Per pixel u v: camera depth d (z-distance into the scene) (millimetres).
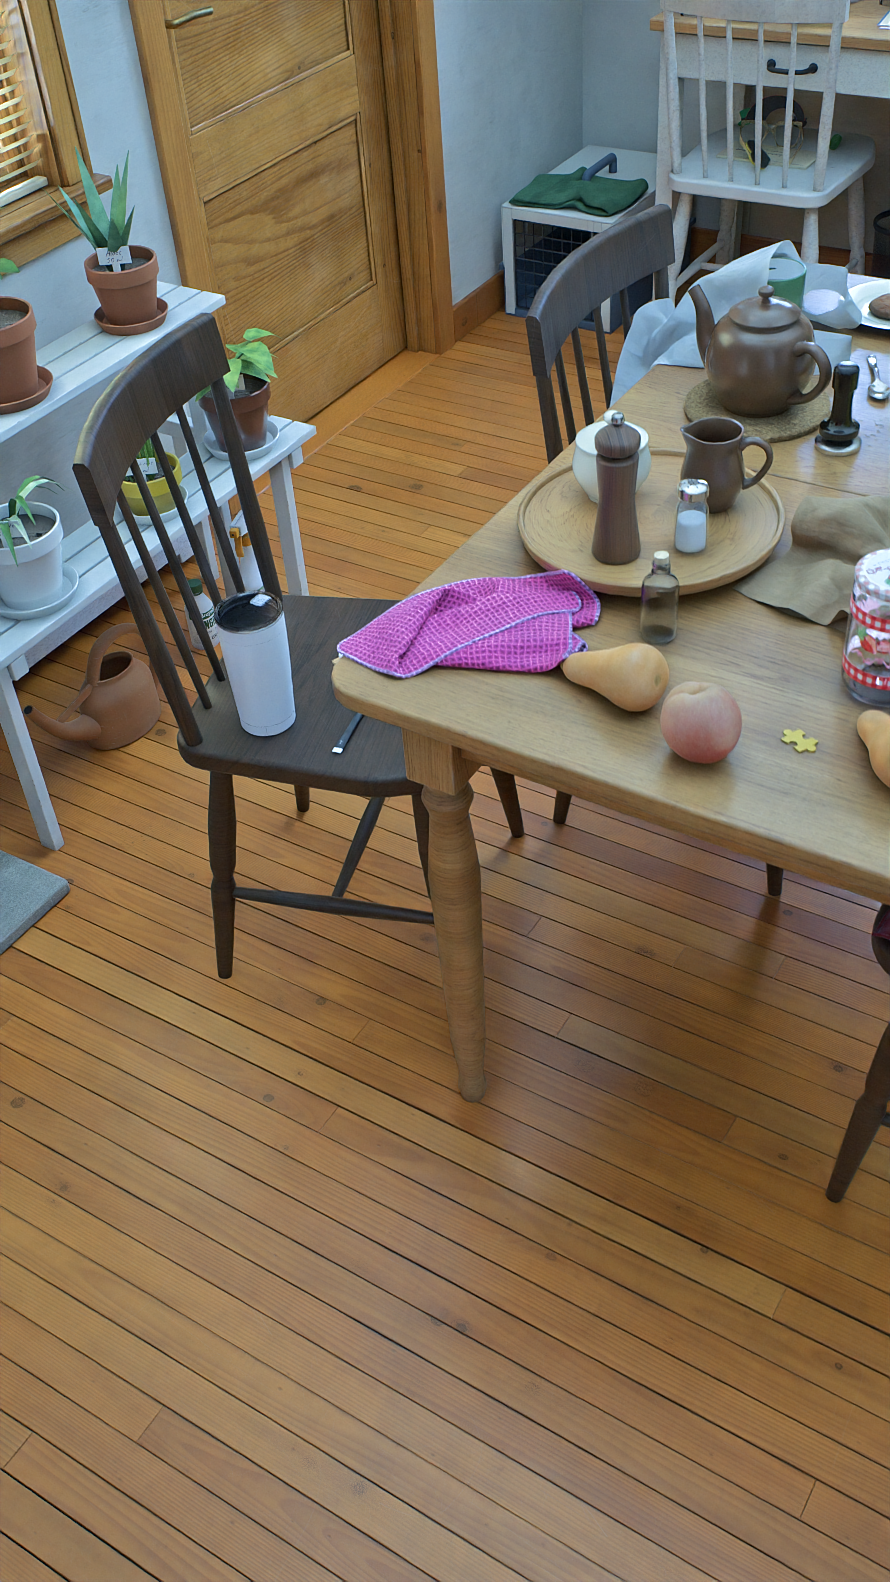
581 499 1768
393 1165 2009
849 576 1588
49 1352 1840
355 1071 2132
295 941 2333
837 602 1594
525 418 3580
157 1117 2095
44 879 2434
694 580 1613
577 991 2217
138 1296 1888
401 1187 1982
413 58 3403
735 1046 2121
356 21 3319
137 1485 1710
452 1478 1691
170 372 1946
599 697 1529
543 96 3928
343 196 3485
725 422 1702
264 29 3092
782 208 3987
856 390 1987
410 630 1603
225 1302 1874
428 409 3648
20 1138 2085
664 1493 1663
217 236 3161
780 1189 1942
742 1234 1897
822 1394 1736
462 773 1659
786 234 4023
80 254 2729
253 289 3313
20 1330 1865
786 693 1513
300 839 2510
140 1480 1714
